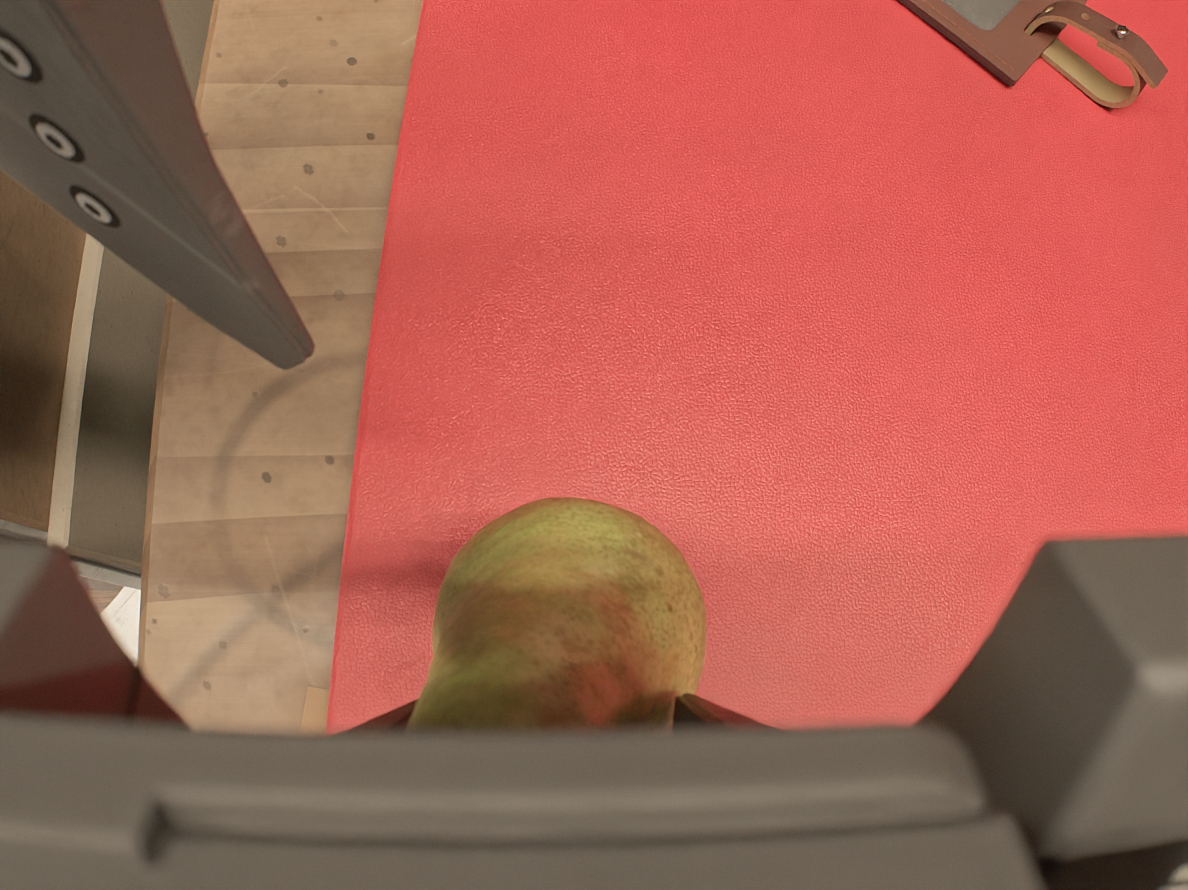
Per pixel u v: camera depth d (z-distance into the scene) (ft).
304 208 0.919
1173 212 0.992
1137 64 0.930
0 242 1.393
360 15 0.983
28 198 1.471
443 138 0.939
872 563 0.860
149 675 0.795
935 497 0.881
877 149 0.975
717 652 0.830
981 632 0.851
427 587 0.826
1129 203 0.988
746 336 0.908
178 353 0.872
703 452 0.875
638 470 0.866
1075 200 0.982
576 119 0.955
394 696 0.800
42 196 0.371
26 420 1.477
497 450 0.861
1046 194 0.980
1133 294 0.958
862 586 0.854
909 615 0.850
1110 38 0.938
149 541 0.827
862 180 0.963
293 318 0.390
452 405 0.869
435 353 0.880
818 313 0.920
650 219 0.932
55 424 1.570
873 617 0.847
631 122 0.959
